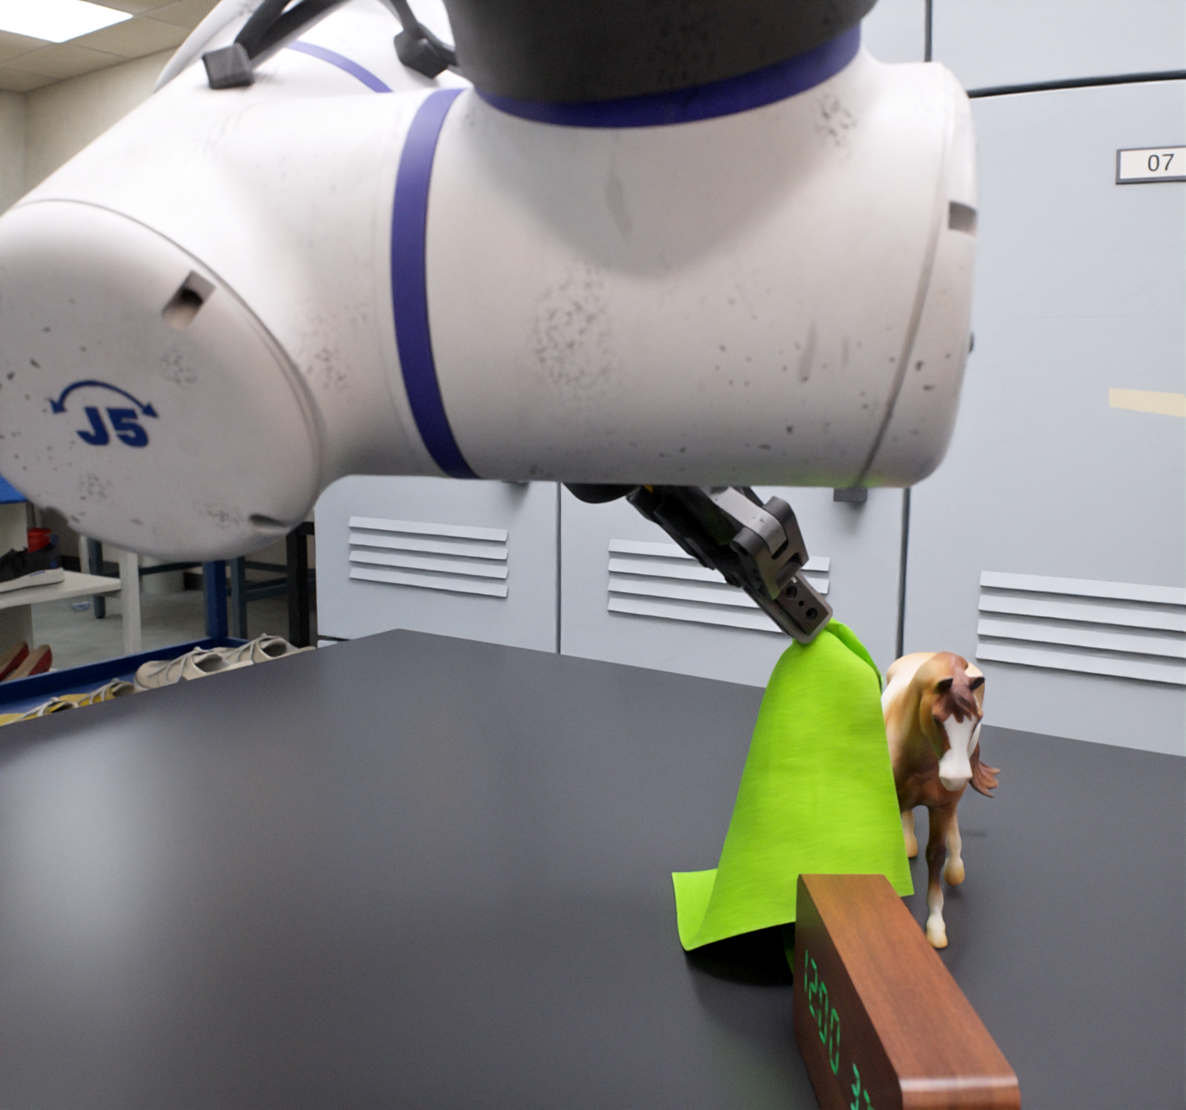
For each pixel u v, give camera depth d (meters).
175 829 0.674
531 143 0.228
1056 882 0.607
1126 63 0.881
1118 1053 0.443
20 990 0.485
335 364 0.257
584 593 1.228
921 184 0.225
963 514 0.996
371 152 0.255
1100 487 0.933
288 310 0.251
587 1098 0.418
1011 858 0.639
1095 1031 0.460
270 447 0.261
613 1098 0.418
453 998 0.487
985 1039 0.333
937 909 0.542
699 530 0.466
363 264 0.250
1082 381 0.930
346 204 0.252
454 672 1.053
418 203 0.247
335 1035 0.458
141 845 0.650
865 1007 0.351
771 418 0.246
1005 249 0.951
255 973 0.507
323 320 0.254
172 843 0.653
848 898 0.428
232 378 0.249
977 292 0.967
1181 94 0.862
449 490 1.316
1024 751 0.833
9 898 0.576
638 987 0.497
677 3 0.198
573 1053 0.447
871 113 0.232
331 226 0.252
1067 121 0.912
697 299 0.236
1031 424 0.956
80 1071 0.427
